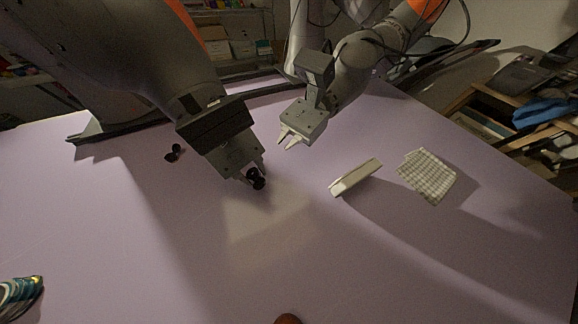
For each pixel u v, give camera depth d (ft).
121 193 1.020
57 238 0.816
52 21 0.273
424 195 1.131
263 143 1.397
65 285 0.691
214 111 0.344
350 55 0.790
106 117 1.243
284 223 0.972
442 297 0.753
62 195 0.979
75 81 1.002
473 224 1.014
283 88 1.992
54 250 0.778
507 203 1.135
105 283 0.712
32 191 0.980
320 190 1.133
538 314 0.711
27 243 0.786
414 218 1.027
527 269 0.844
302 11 1.441
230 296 0.725
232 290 0.741
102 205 0.957
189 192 1.061
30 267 0.721
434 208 1.081
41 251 0.769
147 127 1.465
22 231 0.822
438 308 0.724
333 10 4.716
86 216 0.906
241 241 0.890
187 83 0.487
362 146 1.447
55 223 0.865
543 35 1.851
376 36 0.802
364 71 0.825
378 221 1.005
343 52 0.804
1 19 0.670
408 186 1.192
